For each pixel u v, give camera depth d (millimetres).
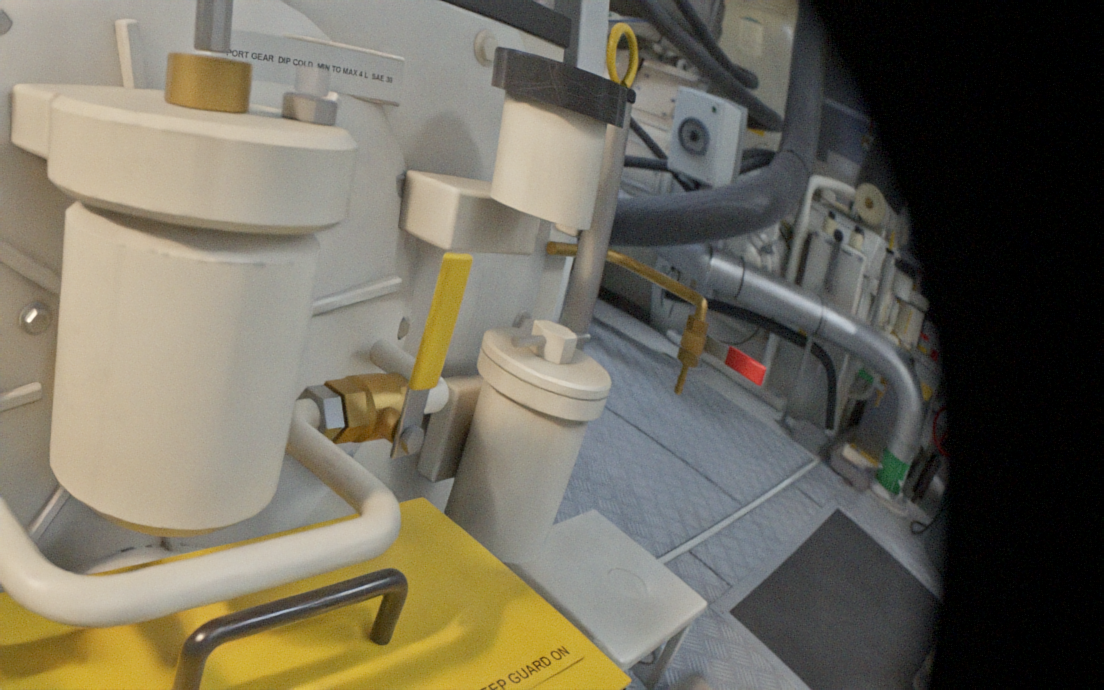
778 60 2253
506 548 535
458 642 399
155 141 249
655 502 1023
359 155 440
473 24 441
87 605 282
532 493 510
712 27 1678
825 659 690
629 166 1621
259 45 383
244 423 306
